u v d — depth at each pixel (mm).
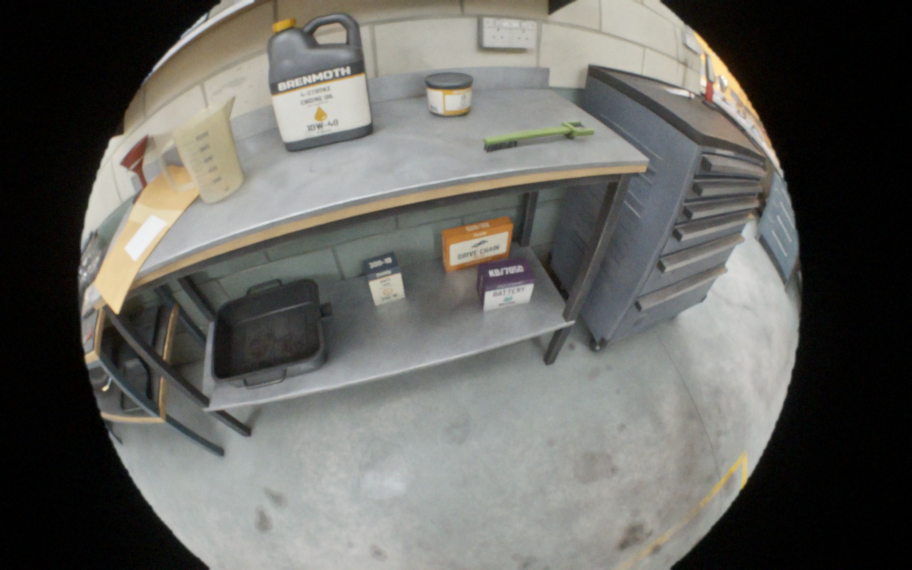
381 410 1185
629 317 1023
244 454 1043
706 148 523
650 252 792
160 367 655
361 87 541
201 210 512
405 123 660
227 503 891
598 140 611
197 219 494
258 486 965
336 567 787
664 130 600
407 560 824
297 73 481
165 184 591
